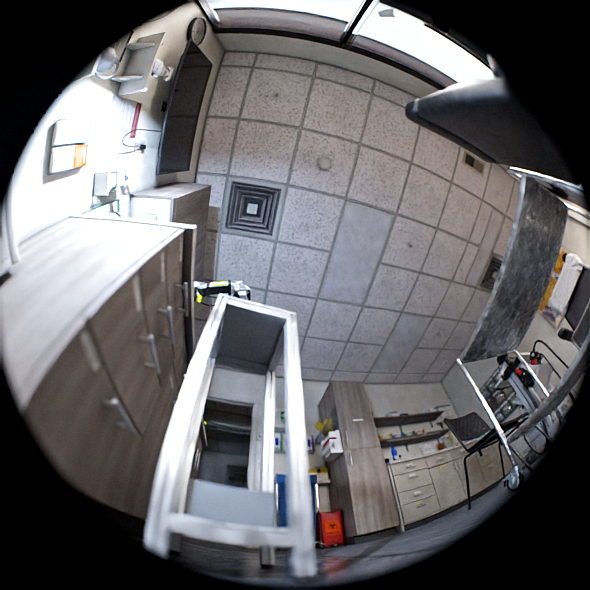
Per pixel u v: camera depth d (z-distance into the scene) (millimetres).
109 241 548
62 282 339
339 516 1534
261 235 2523
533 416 429
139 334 516
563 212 570
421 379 3887
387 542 706
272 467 671
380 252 2665
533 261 698
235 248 2576
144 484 449
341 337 3236
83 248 479
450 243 2618
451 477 1699
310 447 2525
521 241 653
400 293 2939
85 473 207
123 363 433
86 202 757
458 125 475
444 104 412
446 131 584
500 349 952
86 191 733
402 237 2575
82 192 706
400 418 2924
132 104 789
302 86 1772
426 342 3410
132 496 354
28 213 410
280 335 993
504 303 796
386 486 1681
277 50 1478
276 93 1799
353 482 1727
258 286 2811
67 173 565
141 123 958
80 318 288
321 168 2189
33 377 159
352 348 3350
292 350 801
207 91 1637
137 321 501
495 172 2123
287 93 1808
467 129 468
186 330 945
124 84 616
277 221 2458
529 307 828
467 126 446
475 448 991
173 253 687
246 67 1635
